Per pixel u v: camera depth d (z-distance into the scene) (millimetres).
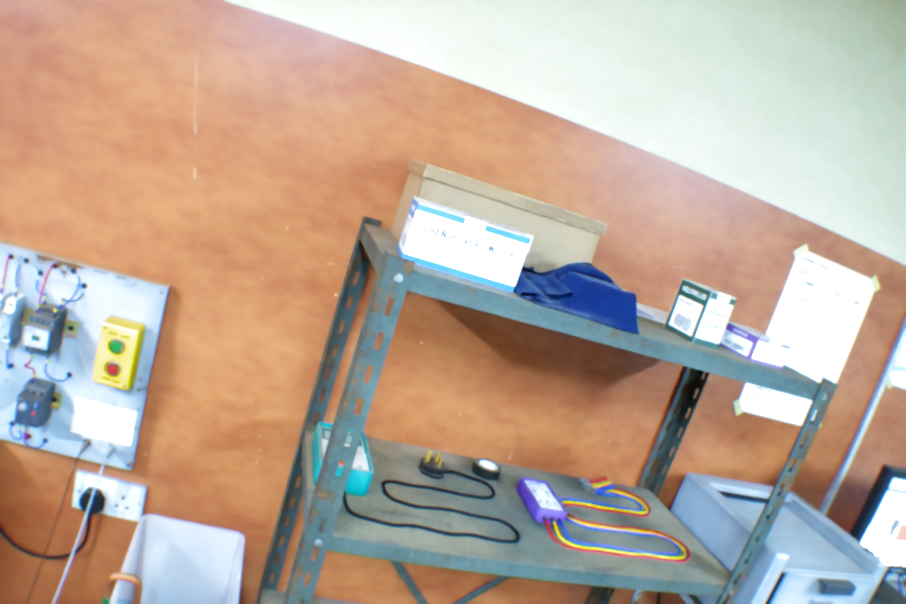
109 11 1054
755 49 1339
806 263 1507
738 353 1150
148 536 1318
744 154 1397
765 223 1454
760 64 1351
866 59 1408
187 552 1346
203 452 1298
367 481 1103
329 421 1341
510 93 1251
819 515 1509
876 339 1627
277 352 1281
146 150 1130
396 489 1172
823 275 1529
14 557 1261
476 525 1136
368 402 923
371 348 903
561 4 1227
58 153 1094
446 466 1335
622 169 1342
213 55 1115
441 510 1150
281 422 1319
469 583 1525
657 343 1007
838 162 1459
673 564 1207
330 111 1187
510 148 1279
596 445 1501
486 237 956
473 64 1222
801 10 1340
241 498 1342
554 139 1294
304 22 1136
